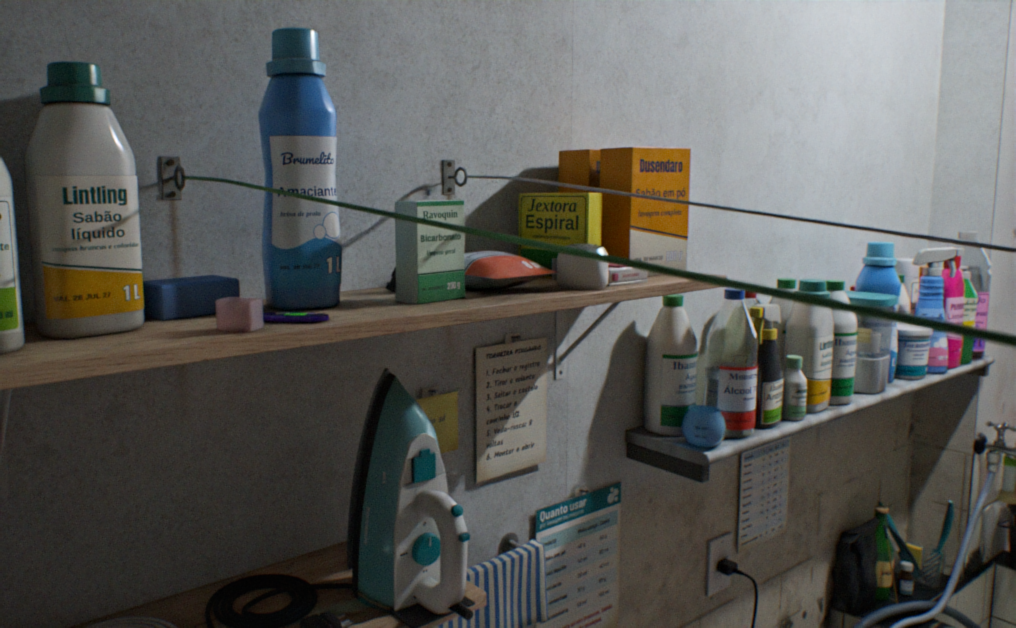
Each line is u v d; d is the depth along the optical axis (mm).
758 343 1381
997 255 1966
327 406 1044
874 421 1977
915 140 1949
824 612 1924
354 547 931
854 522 1968
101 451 881
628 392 1402
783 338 1557
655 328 1370
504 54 1157
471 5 1113
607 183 1146
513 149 1186
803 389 1436
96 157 719
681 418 1357
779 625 1802
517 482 1265
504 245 1196
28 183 717
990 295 1966
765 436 1372
